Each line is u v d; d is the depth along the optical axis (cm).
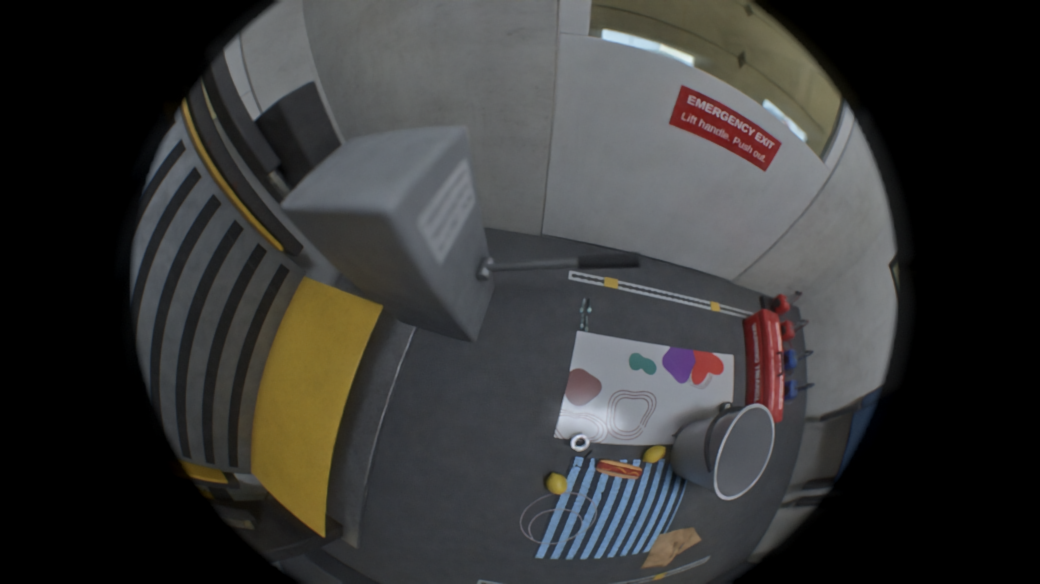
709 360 61.9
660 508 37.2
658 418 54.5
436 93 44.2
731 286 76.3
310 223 24.9
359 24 19.9
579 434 52.5
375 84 40.4
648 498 40.4
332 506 33.7
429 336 69.9
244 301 31.9
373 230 23.1
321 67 30.0
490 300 75.9
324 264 70.7
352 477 42.4
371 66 34.5
